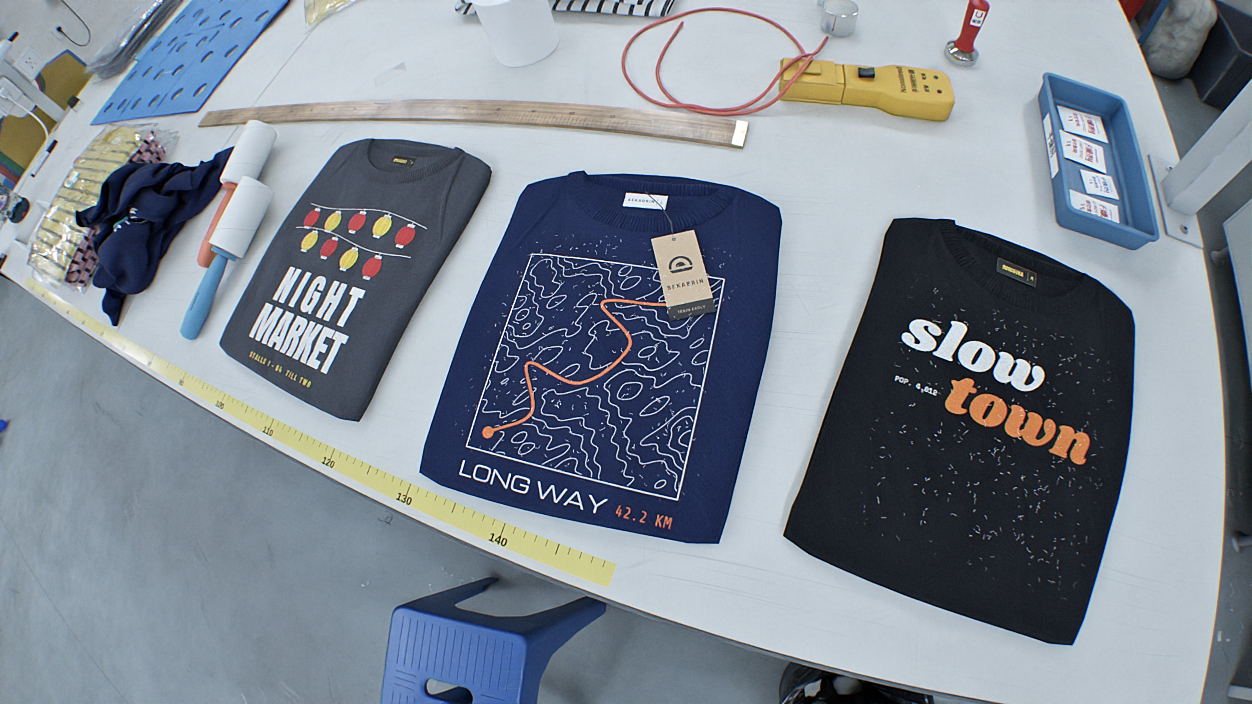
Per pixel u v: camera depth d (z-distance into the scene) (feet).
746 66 1.823
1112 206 1.314
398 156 1.968
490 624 2.541
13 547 5.432
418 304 1.685
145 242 2.065
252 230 1.968
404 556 4.248
